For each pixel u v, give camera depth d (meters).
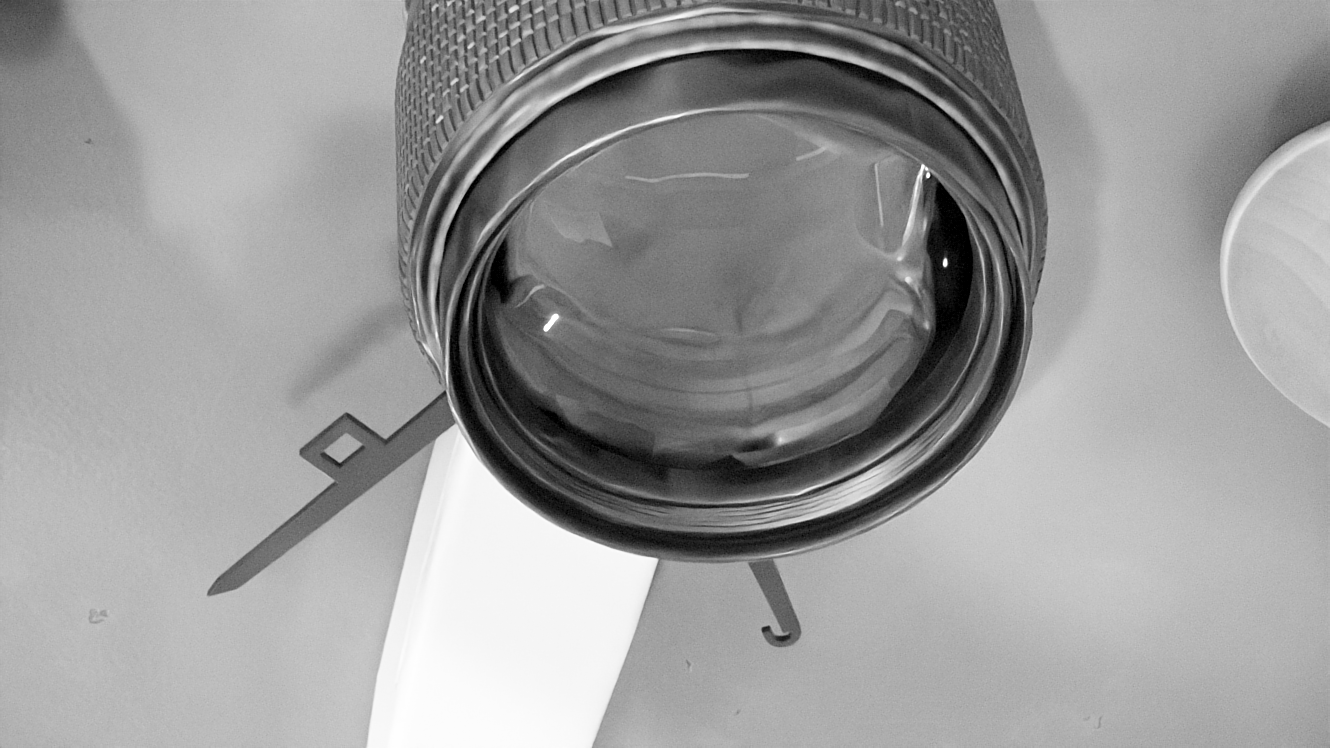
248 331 0.435
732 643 0.479
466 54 0.325
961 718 0.493
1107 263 0.439
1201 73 0.421
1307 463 0.466
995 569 0.474
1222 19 0.415
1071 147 0.426
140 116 0.412
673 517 0.342
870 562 0.471
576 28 0.314
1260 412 0.459
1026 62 0.417
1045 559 0.473
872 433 0.343
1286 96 0.424
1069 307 0.444
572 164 0.310
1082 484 0.465
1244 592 0.481
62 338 0.433
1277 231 0.430
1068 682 0.490
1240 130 0.427
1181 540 0.473
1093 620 0.482
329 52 0.408
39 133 0.412
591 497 0.338
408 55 0.342
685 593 0.472
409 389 0.444
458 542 0.434
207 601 0.465
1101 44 0.416
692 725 0.489
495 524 0.432
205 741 0.483
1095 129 0.425
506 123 0.315
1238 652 0.489
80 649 0.469
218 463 0.449
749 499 0.343
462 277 0.314
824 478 0.342
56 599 0.463
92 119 0.411
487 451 0.330
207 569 0.462
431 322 0.329
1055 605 0.479
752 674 0.483
